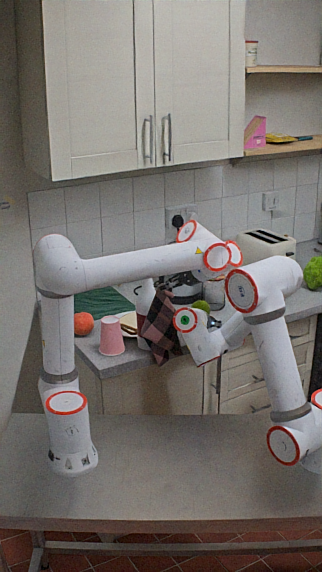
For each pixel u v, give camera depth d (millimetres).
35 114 1932
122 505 1530
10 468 1669
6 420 2512
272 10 2439
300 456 1473
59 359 1670
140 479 1626
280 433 1505
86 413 1616
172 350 1983
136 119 1983
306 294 2391
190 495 1561
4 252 2247
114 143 1983
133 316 2164
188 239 1616
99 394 1970
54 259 1477
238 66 2100
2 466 1676
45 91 1806
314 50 2624
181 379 2138
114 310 2286
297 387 1500
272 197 2752
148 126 2013
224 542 2327
